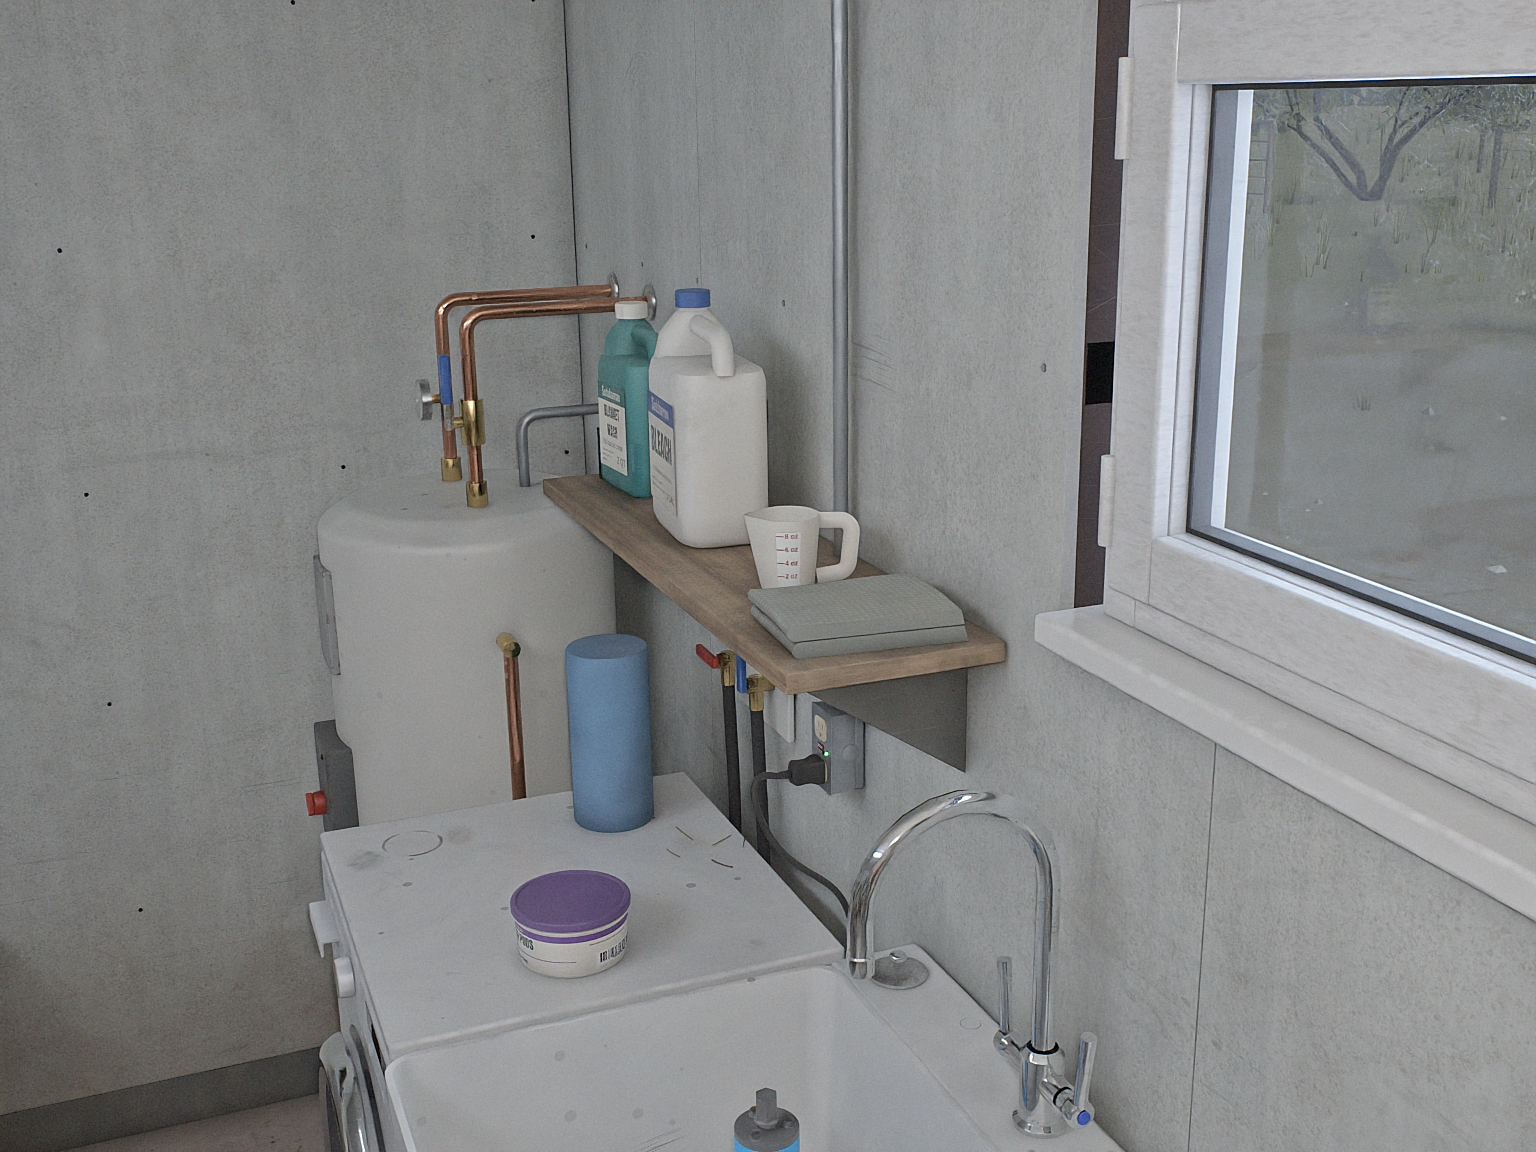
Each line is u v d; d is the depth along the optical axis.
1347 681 1.164
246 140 2.675
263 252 2.729
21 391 2.644
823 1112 1.867
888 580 1.700
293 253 2.747
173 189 2.652
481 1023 1.824
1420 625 1.132
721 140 2.187
